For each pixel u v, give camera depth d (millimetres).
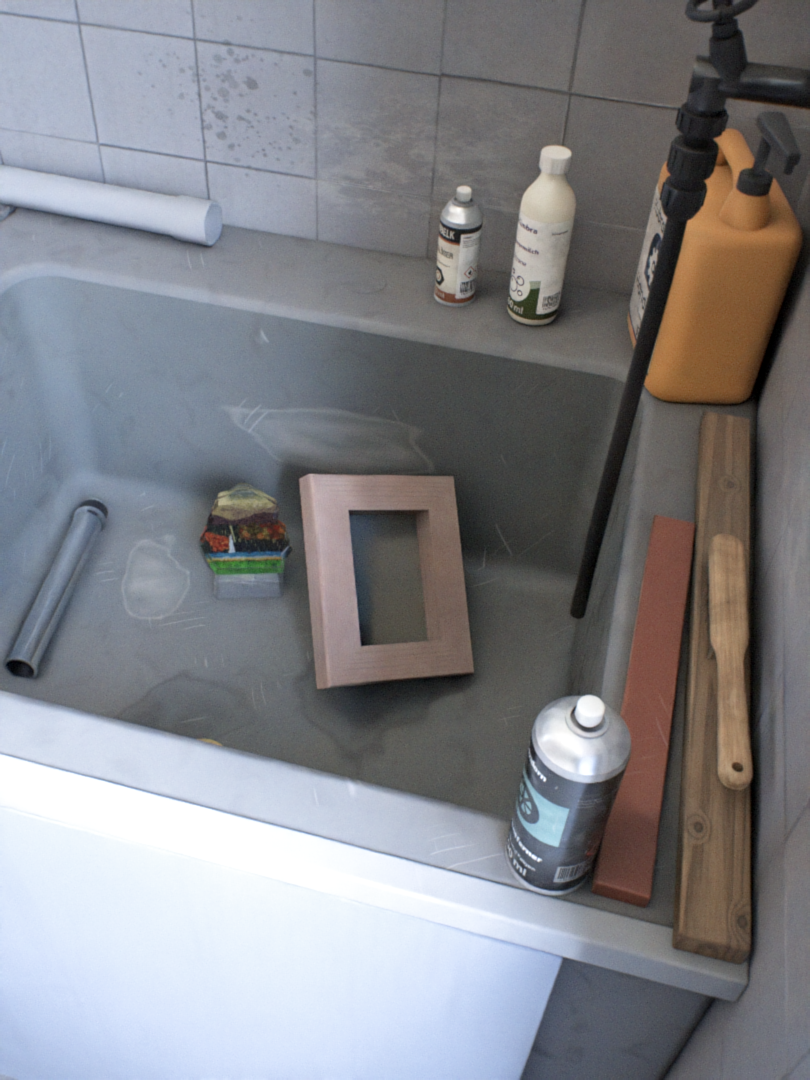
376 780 1230
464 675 1345
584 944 733
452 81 1224
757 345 1121
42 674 1319
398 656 1263
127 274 1324
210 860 793
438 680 1338
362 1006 912
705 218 1058
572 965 809
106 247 1369
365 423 1366
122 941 951
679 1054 886
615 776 657
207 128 1344
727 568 911
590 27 1147
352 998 905
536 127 1236
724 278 1063
